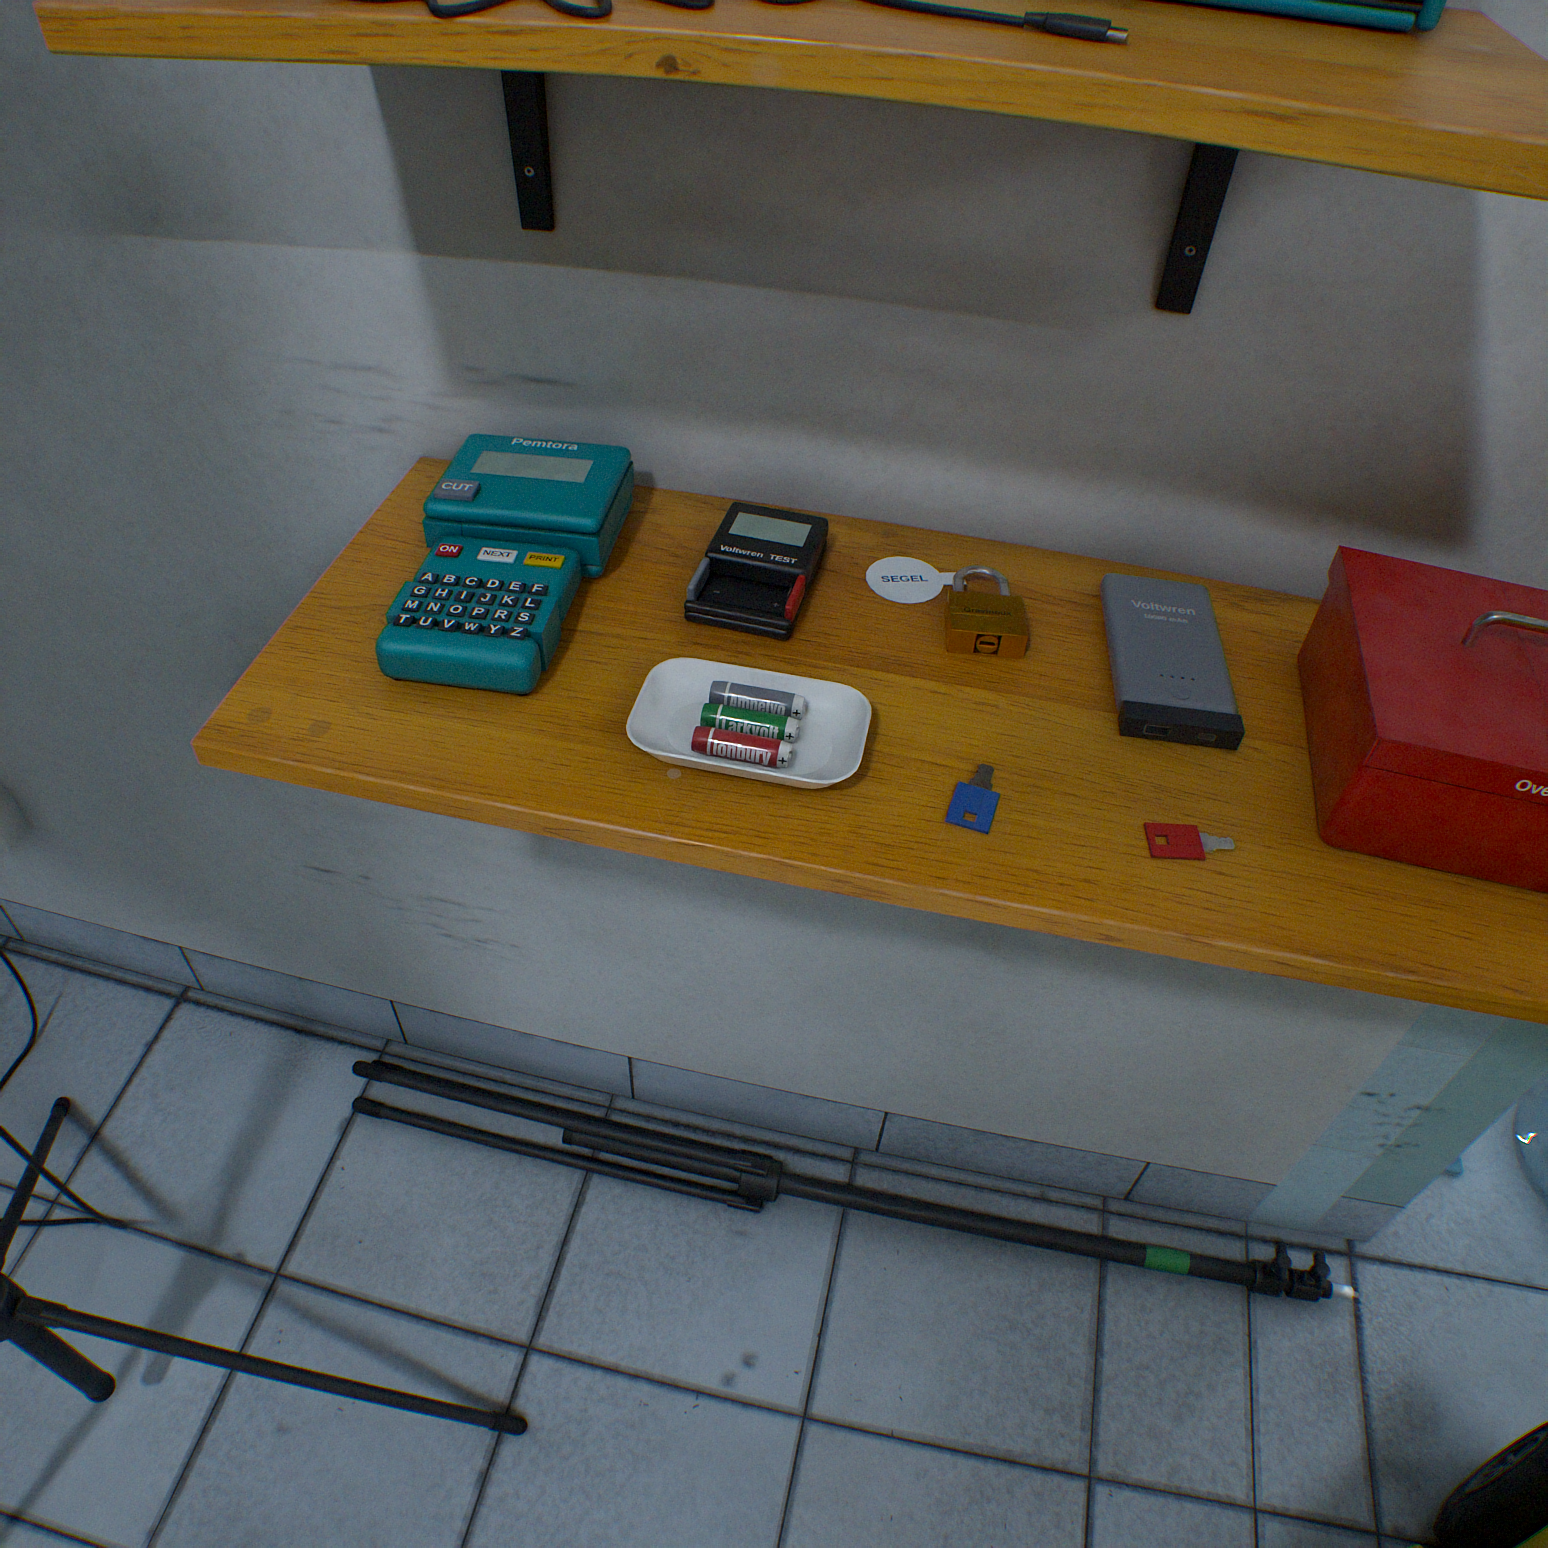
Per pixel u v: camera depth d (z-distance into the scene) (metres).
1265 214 0.569
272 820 1.161
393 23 0.376
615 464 0.711
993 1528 1.072
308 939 1.314
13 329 0.794
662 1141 1.296
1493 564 0.674
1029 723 0.626
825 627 0.678
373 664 0.643
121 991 1.470
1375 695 0.532
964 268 0.629
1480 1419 1.144
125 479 0.876
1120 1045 1.108
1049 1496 1.094
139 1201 1.271
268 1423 1.113
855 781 0.592
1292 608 0.711
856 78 0.360
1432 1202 1.319
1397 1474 1.106
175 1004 1.461
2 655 1.074
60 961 1.498
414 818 1.102
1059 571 0.727
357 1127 1.355
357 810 1.114
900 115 0.578
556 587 0.650
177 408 0.816
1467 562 0.677
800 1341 1.201
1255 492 0.682
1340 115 0.334
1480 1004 0.516
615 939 1.167
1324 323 0.601
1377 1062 1.042
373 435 0.798
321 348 0.755
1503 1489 0.958
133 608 0.982
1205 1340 1.205
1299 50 0.390
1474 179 0.336
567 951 1.203
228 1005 1.465
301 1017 1.459
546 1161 1.338
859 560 0.726
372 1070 1.337
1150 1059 1.114
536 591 0.642
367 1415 1.126
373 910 1.235
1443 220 0.548
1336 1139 1.146
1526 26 0.483
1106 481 0.701
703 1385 1.165
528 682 0.616
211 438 0.829
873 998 1.140
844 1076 1.256
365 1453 1.100
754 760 0.585
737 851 0.557
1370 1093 1.078
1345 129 0.336
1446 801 0.528
